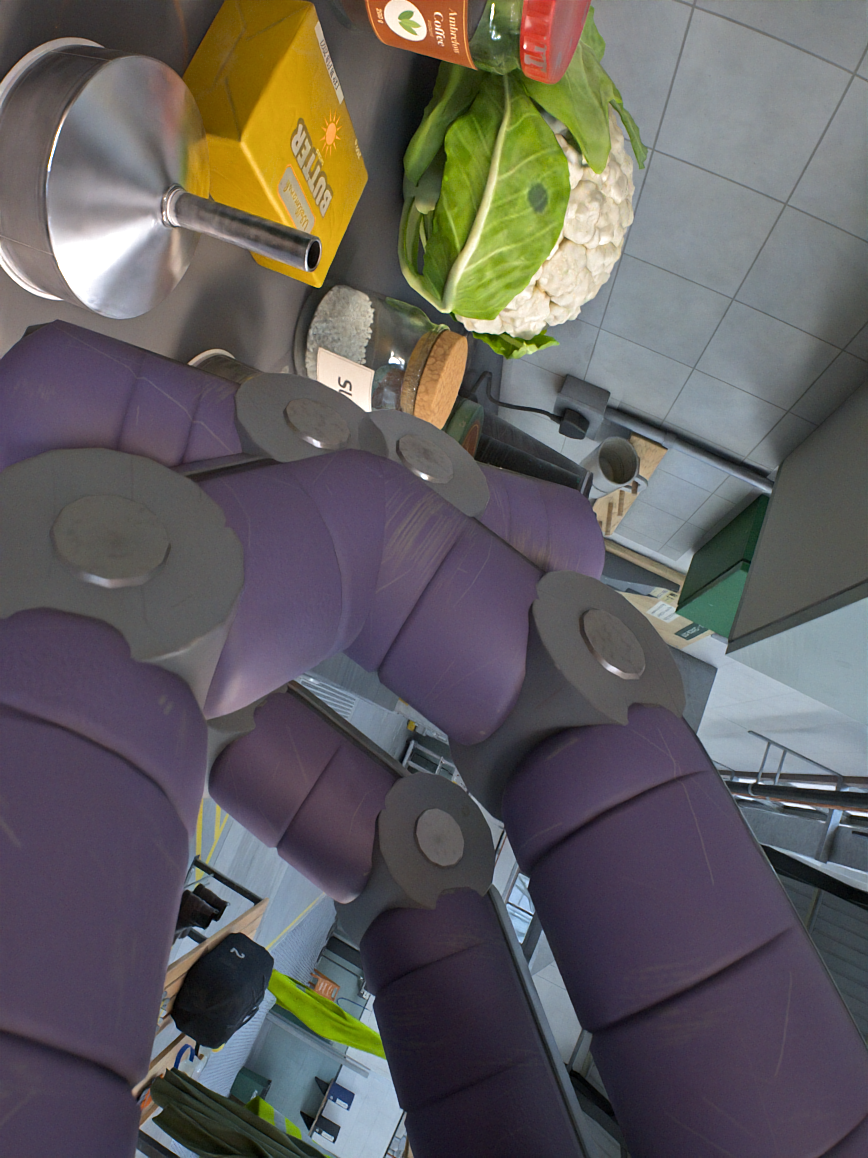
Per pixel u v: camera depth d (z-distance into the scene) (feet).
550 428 4.023
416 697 0.226
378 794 0.311
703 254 2.300
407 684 0.224
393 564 0.213
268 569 0.176
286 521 0.186
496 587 0.216
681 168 2.026
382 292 1.578
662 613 6.011
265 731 0.307
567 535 0.281
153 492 0.167
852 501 2.182
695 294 2.496
